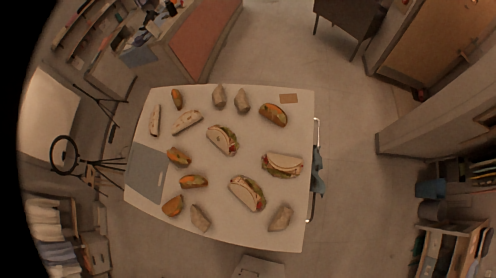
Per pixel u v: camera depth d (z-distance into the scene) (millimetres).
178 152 584
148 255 1122
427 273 757
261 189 579
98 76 947
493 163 396
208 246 1216
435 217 958
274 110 587
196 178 540
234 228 539
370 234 1238
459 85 423
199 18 1112
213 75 1686
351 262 1169
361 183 1373
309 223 1289
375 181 1375
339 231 1262
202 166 599
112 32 1013
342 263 1172
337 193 1354
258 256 1206
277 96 677
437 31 655
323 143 1473
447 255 764
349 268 1151
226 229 537
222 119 650
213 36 1502
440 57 887
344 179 1386
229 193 574
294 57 1747
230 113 657
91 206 1056
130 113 1591
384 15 1062
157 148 617
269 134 633
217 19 1449
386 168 1406
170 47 897
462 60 822
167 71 1103
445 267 698
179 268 1122
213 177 588
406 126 988
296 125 642
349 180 1383
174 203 516
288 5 2129
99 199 1239
